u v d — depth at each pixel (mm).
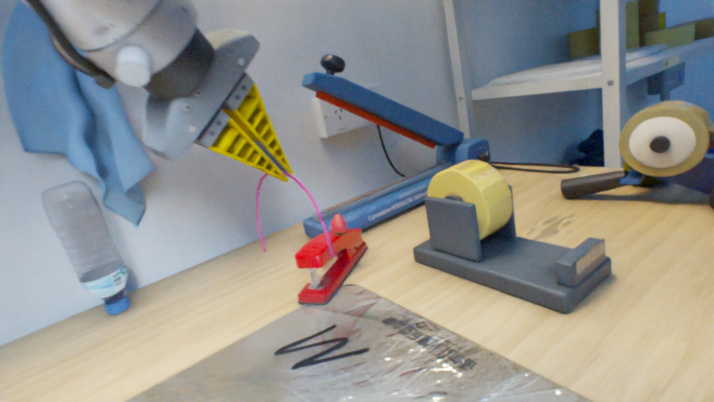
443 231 518
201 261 773
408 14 991
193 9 269
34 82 572
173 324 547
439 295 481
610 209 607
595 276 423
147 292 669
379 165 995
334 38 881
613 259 477
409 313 458
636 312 383
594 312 395
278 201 851
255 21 777
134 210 680
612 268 460
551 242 548
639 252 480
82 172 646
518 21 1243
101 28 230
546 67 1086
